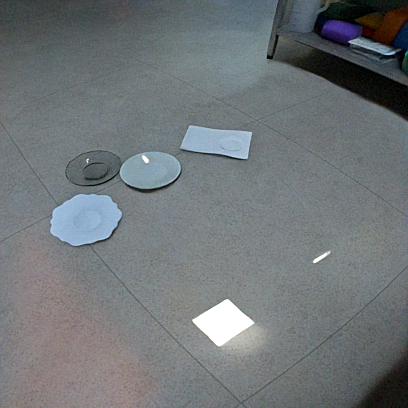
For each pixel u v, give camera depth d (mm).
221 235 579
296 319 479
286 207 617
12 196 637
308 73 965
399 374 415
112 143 734
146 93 873
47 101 866
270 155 707
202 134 744
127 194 638
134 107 827
